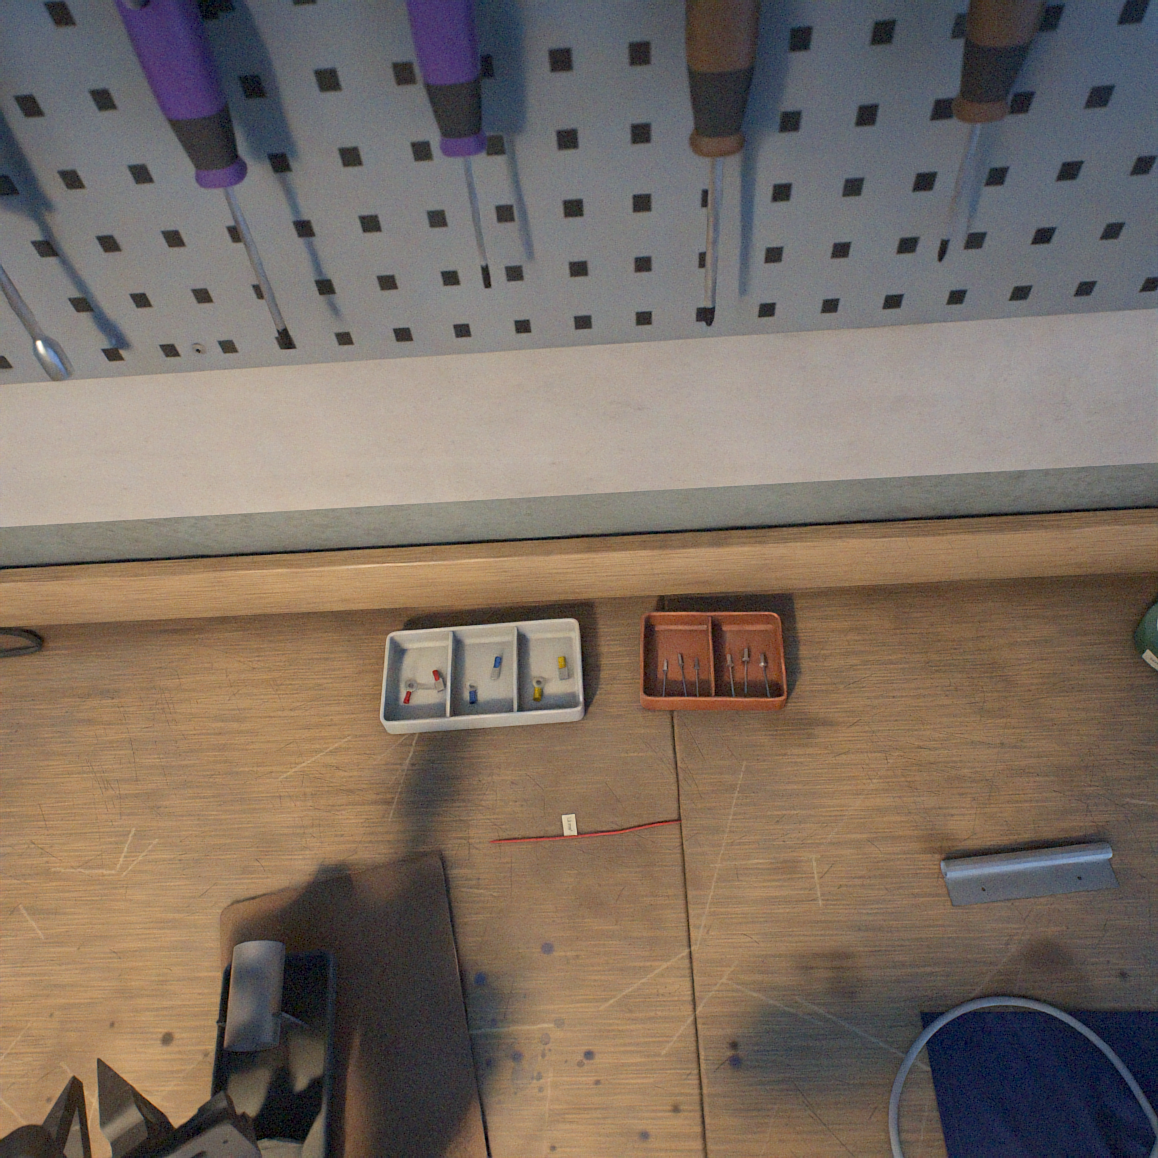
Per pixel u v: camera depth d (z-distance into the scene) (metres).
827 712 0.754
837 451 0.710
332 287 0.548
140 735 0.794
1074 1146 0.575
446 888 0.698
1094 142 0.475
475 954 0.670
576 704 0.772
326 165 0.483
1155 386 0.654
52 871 0.731
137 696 0.817
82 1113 0.532
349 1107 0.617
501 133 0.469
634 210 0.506
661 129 0.468
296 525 0.784
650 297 0.555
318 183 0.492
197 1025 0.658
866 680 0.768
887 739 0.737
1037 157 0.482
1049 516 0.762
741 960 0.653
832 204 0.504
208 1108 0.485
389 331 0.576
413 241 0.522
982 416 0.679
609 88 0.450
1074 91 0.453
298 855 0.722
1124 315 0.601
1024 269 0.540
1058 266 0.538
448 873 0.705
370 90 0.451
